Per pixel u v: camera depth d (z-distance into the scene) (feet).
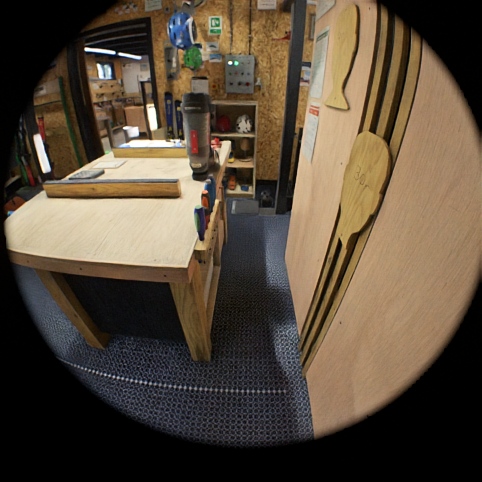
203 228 1.921
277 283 5.293
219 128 8.055
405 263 1.274
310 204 3.445
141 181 2.610
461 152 0.868
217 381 3.355
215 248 4.853
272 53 7.723
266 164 10.029
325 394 2.314
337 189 2.410
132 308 3.106
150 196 2.713
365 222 1.730
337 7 2.173
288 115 6.346
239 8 6.927
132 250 1.833
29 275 4.974
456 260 0.889
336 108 2.432
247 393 3.201
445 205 0.982
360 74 1.836
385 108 1.498
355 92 1.955
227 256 6.107
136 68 24.513
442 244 0.991
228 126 8.078
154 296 2.924
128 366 3.452
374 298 1.591
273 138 9.412
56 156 9.828
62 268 1.753
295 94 6.039
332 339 2.322
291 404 3.041
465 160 0.846
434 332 0.955
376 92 1.603
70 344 3.603
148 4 6.711
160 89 8.404
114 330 3.509
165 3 6.756
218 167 3.741
